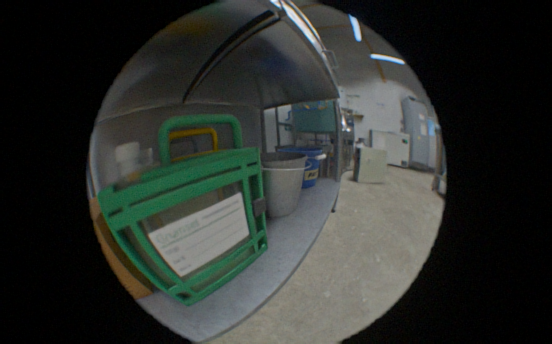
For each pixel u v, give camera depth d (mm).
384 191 816
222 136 746
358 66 1714
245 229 197
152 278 56
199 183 126
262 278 182
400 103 1291
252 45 154
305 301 221
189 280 104
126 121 229
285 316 175
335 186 600
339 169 633
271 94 526
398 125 1634
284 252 251
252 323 151
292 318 163
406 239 241
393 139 1564
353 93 2335
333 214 697
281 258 234
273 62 238
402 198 591
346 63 1937
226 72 266
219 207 152
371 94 1931
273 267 210
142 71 77
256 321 159
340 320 99
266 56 206
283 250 258
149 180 76
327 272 320
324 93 457
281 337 93
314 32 138
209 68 208
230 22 67
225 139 771
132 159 66
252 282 172
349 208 719
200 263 125
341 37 1360
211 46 126
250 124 917
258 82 378
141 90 141
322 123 1054
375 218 527
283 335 100
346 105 1342
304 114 1146
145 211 71
